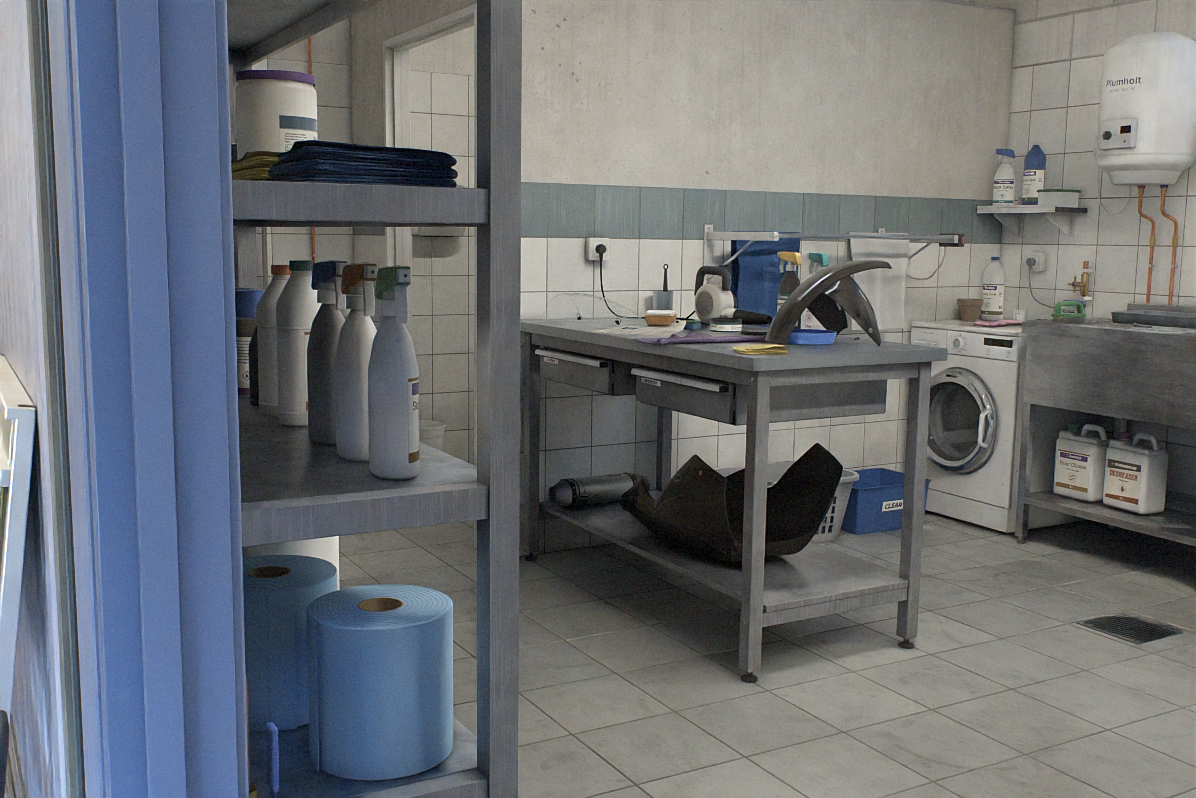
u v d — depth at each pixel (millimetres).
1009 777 2655
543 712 2986
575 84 4299
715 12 4558
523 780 2607
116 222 882
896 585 3433
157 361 898
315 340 1683
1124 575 4287
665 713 2988
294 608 1606
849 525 4847
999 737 2868
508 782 1496
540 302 4338
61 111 927
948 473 5087
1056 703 3085
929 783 2624
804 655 3416
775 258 4672
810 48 4806
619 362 3769
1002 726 2934
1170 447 4795
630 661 3348
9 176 1616
